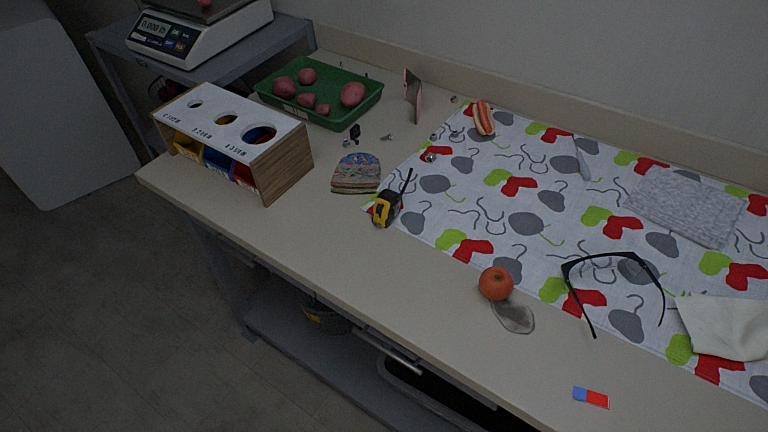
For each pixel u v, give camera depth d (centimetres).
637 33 100.6
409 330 86.4
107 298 202.9
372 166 115.8
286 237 103.1
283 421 164.0
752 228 97.8
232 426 163.7
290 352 163.3
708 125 104.1
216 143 104.9
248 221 106.9
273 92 135.7
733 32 90.7
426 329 86.3
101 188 251.1
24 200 248.1
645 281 90.6
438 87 139.4
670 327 83.9
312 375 174.7
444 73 135.2
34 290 207.9
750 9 86.9
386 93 138.7
